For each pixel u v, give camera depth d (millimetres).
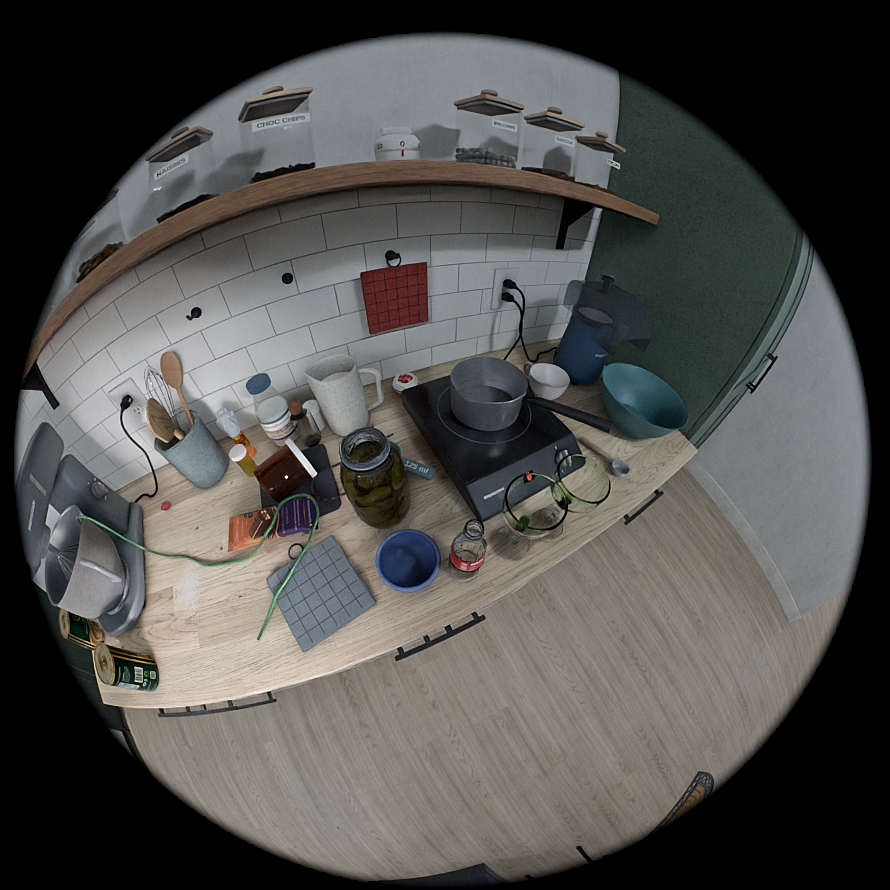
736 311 391
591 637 1090
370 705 922
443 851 454
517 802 632
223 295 395
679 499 1542
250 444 607
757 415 1080
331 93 194
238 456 491
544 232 581
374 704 926
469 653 1077
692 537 1369
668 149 282
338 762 742
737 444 1265
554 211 537
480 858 412
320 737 806
